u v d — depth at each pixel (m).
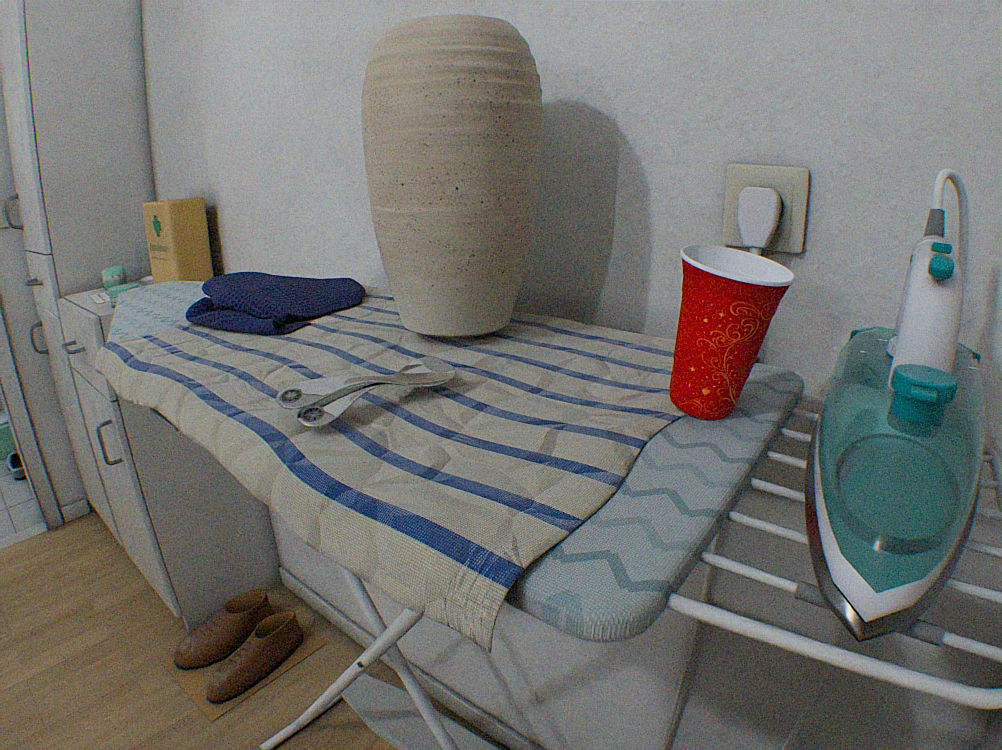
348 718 1.116
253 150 1.063
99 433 1.117
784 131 0.481
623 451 0.352
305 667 1.251
